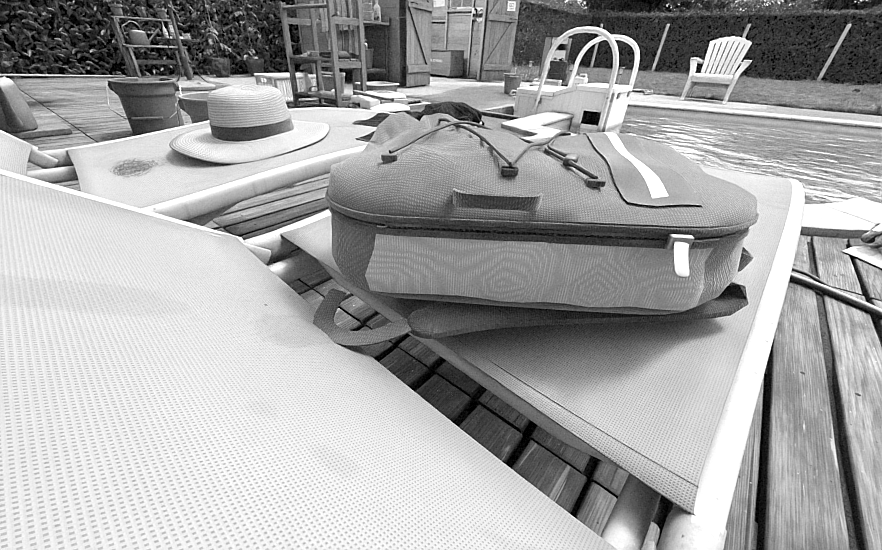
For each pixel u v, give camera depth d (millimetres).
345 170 310
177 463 131
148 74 5514
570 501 493
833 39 12063
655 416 275
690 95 5733
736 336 330
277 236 505
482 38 6486
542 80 3445
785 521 481
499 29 6532
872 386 691
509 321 312
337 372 258
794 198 571
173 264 306
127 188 650
